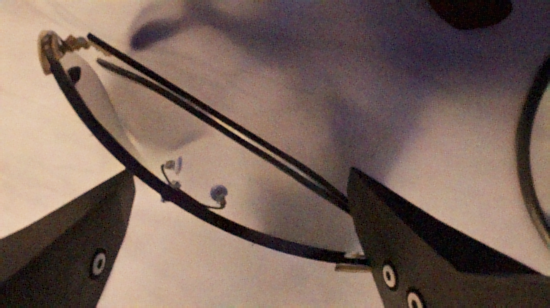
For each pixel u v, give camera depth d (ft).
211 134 0.565
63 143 0.569
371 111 0.563
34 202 0.562
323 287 0.542
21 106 0.575
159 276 0.549
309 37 0.575
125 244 0.554
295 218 0.552
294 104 0.567
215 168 0.561
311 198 0.554
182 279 0.548
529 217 0.546
